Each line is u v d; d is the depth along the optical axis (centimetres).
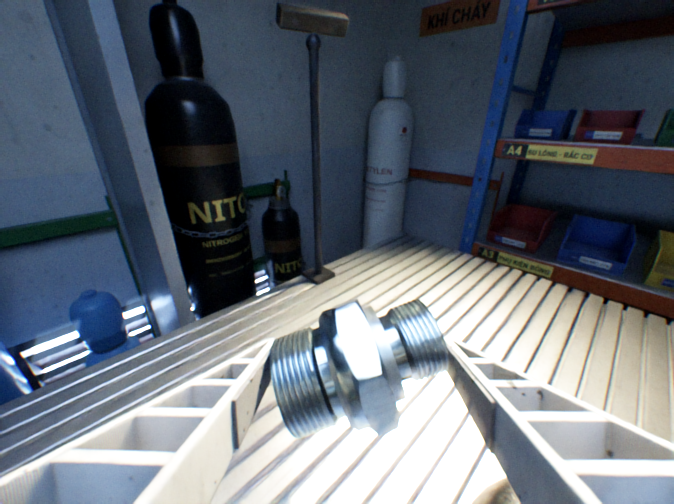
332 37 117.3
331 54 119.4
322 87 121.2
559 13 79.1
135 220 66.8
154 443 6.4
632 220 99.0
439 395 40.3
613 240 83.1
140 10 73.1
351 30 123.1
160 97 65.5
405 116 127.5
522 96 110.5
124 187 64.1
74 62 62.7
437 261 78.2
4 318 72.0
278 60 103.7
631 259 79.2
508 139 75.2
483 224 135.4
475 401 7.4
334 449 34.7
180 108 65.8
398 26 135.8
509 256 83.7
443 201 146.2
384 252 84.0
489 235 88.0
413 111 143.2
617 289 68.5
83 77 60.3
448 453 34.4
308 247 144.5
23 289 73.0
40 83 64.7
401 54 138.8
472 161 130.5
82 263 80.2
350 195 156.0
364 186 162.5
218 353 47.1
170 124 66.4
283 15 45.2
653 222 95.5
